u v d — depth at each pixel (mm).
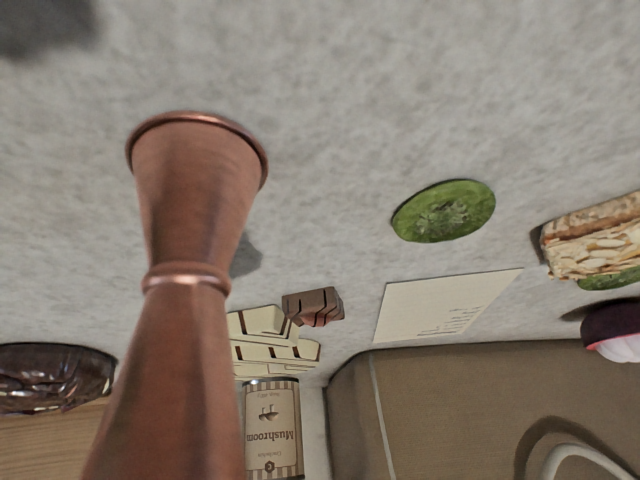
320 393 548
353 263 191
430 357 357
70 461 401
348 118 108
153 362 74
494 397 342
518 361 367
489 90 103
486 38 89
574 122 117
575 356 384
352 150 119
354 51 89
